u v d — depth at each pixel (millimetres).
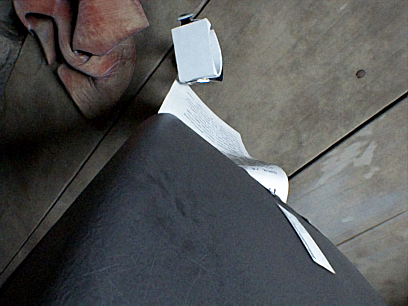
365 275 216
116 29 219
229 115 231
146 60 252
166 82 249
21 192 389
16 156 373
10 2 298
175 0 227
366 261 213
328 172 209
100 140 302
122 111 280
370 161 195
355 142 196
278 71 207
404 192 191
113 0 219
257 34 206
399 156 187
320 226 222
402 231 197
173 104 139
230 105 229
